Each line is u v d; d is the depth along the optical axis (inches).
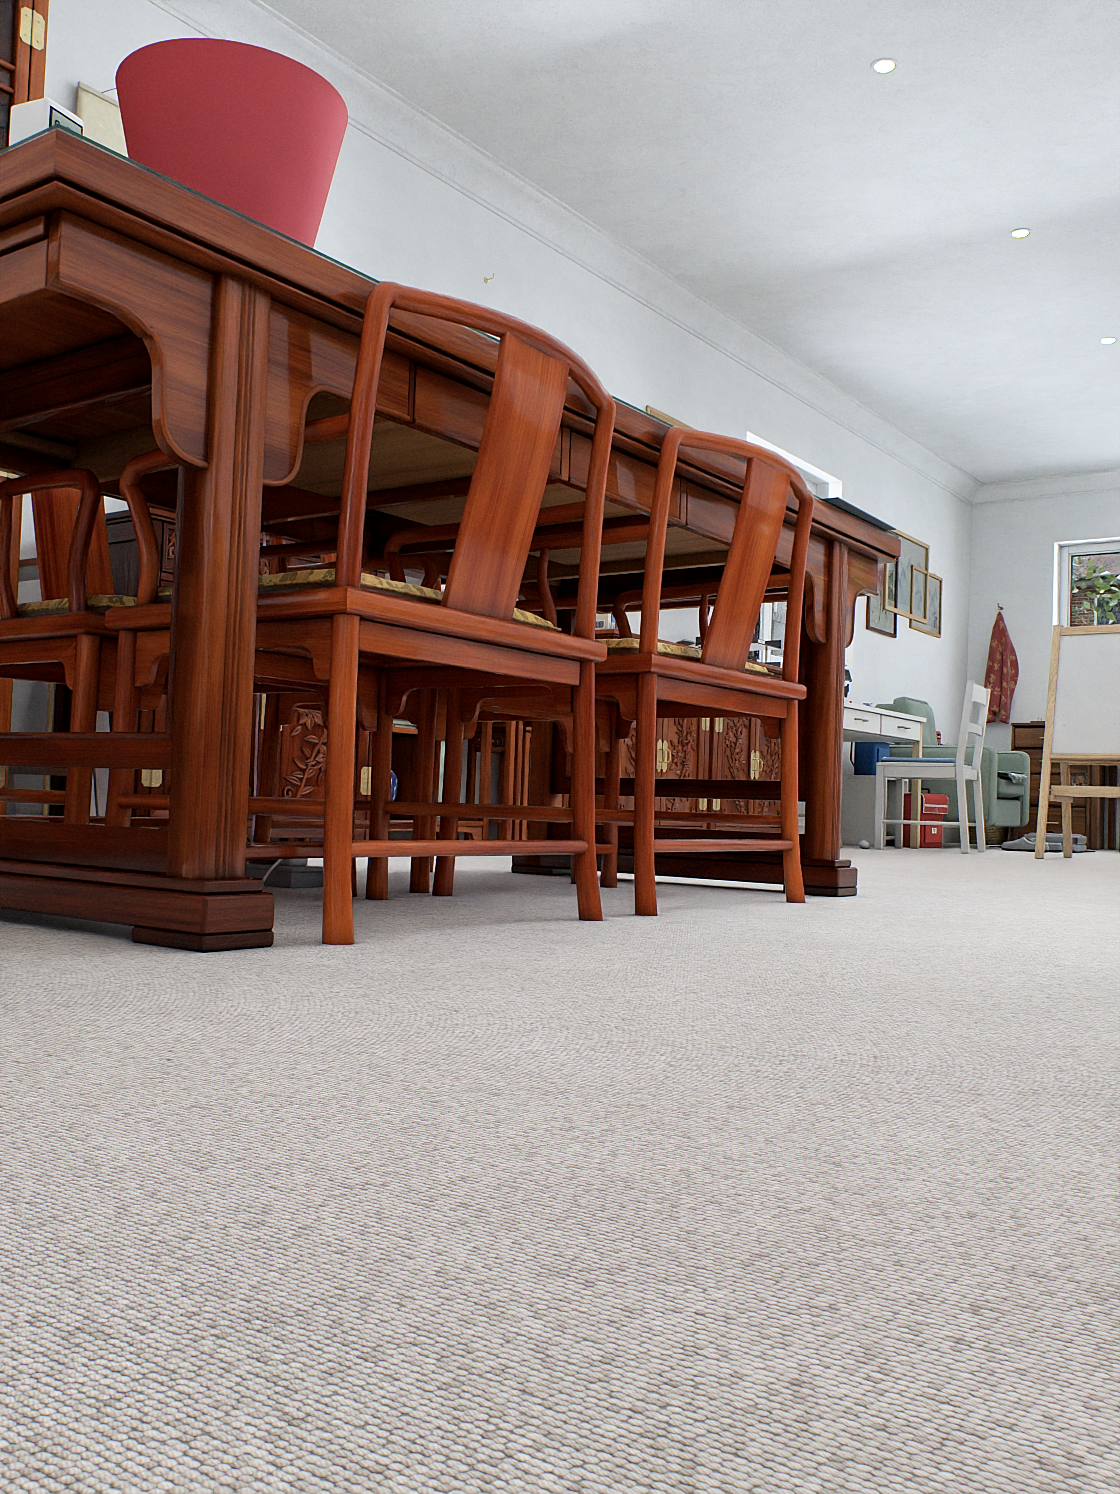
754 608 94.86
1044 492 367.22
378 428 70.76
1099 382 284.44
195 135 84.70
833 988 52.21
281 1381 15.54
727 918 83.94
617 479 85.40
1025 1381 16.29
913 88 172.17
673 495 91.09
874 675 323.35
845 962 61.49
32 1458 13.56
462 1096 30.83
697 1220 22.18
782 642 387.69
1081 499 362.03
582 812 78.97
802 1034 41.13
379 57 169.44
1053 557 365.64
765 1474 13.77
